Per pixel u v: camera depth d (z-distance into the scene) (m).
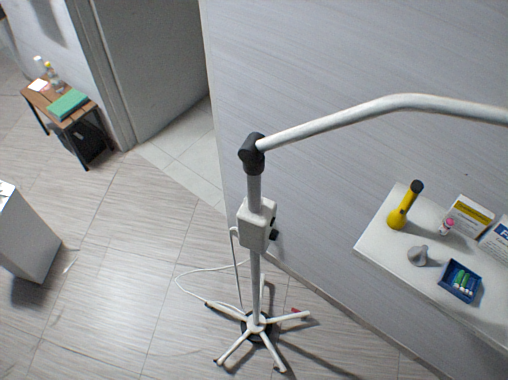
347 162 0.943
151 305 1.688
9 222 1.439
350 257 1.274
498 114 0.329
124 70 1.833
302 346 1.572
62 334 1.586
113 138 2.204
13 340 1.551
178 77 2.214
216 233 1.918
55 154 2.279
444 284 0.682
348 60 0.713
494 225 0.690
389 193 0.837
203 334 1.609
